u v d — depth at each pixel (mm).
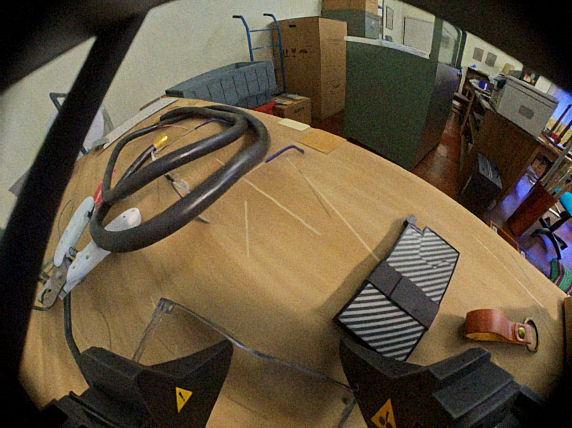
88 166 344
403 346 87
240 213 178
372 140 1383
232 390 88
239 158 144
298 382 91
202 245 160
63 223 206
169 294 132
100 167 310
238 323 119
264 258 149
